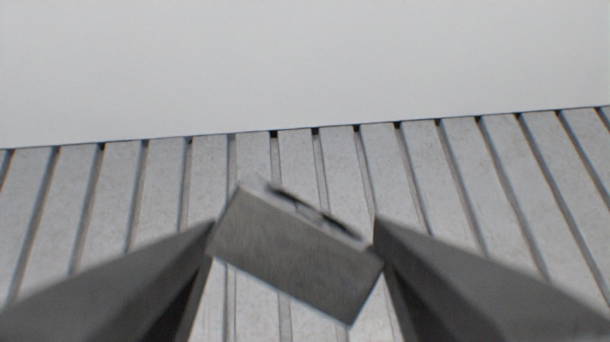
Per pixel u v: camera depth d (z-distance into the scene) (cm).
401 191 46.1
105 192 45.9
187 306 11.8
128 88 44.0
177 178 46.9
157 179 46.9
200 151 49.0
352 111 49.6
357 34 41.5
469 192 46.0
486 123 51.4
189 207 44.9
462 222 44.0
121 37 39.4
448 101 49.8
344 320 12.1
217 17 38.7
